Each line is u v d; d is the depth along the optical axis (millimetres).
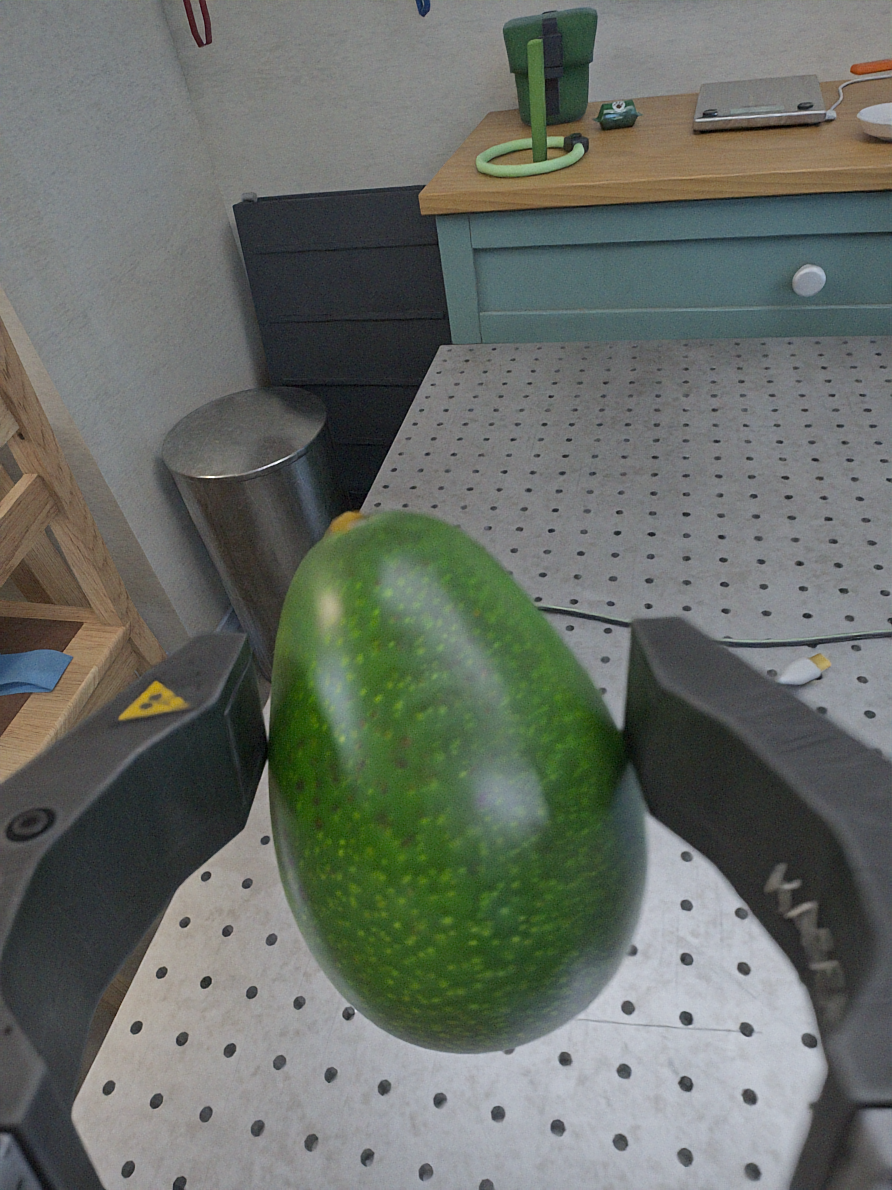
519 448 671
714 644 116
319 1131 315
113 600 978
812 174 768
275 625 1337
